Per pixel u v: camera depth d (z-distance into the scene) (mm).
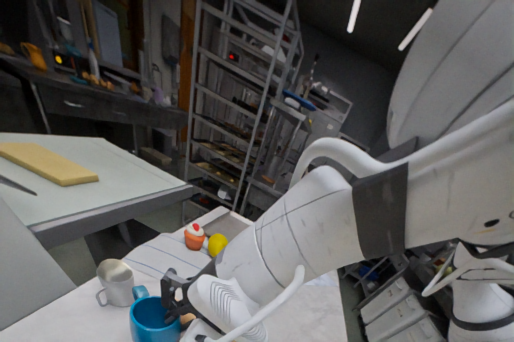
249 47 1393
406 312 1748
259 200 1759
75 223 478
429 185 73
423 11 2069
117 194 614
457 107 69
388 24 2476
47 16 1607
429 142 79
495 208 74
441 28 71
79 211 493
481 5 62
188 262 565
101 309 374
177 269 528
